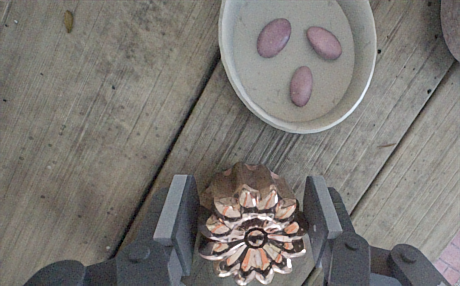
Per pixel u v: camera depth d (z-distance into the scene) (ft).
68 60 0.353
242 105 0.426
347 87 0.440
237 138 0.441
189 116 0.443
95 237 0.435
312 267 0.568
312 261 0.561
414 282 0.253
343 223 0.326
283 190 0.381
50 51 0.346
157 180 0.433
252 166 0.453
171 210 0.289
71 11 0.338
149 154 0.415
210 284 0.517
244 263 0.344
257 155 0.458
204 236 0.328
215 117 0.422
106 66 0.365
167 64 0.382
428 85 0.496
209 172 0.447
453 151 0.560
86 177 0.403
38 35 0.338
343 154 0.499
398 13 0.440
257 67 0.402
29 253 0.418
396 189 0.555
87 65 0.360
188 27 0.374
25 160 0.377
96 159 0.399
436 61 0.485
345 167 0.509
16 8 0.325
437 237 0.631
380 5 0.429
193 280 0.505
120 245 0.481
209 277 0.512
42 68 0.349
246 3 0.367
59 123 0.373
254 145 0.451
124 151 0.405
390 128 0.506
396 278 0.274
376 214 0.563
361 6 0.374
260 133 0.447
